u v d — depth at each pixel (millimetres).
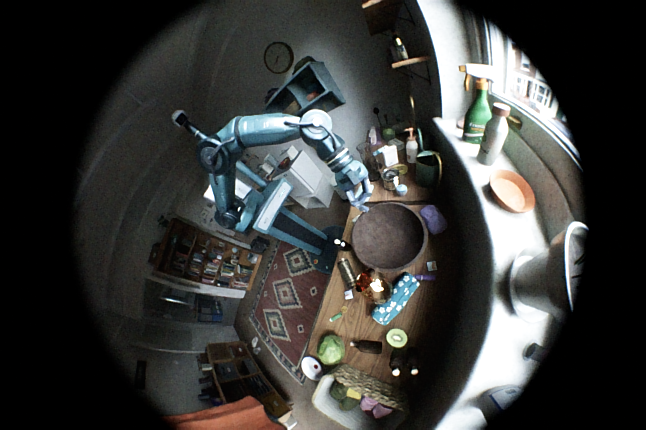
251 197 432
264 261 2084
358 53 328
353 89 600
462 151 180
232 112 895
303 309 1177
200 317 1643
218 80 468
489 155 107
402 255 316
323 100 736
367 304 324
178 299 2213
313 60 378
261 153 1591
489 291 76
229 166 187
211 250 1576
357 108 746
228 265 1647
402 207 350
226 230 4269
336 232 1166
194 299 2605
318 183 1587
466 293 167
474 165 152
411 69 279
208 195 398
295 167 1239
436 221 281
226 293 1678
